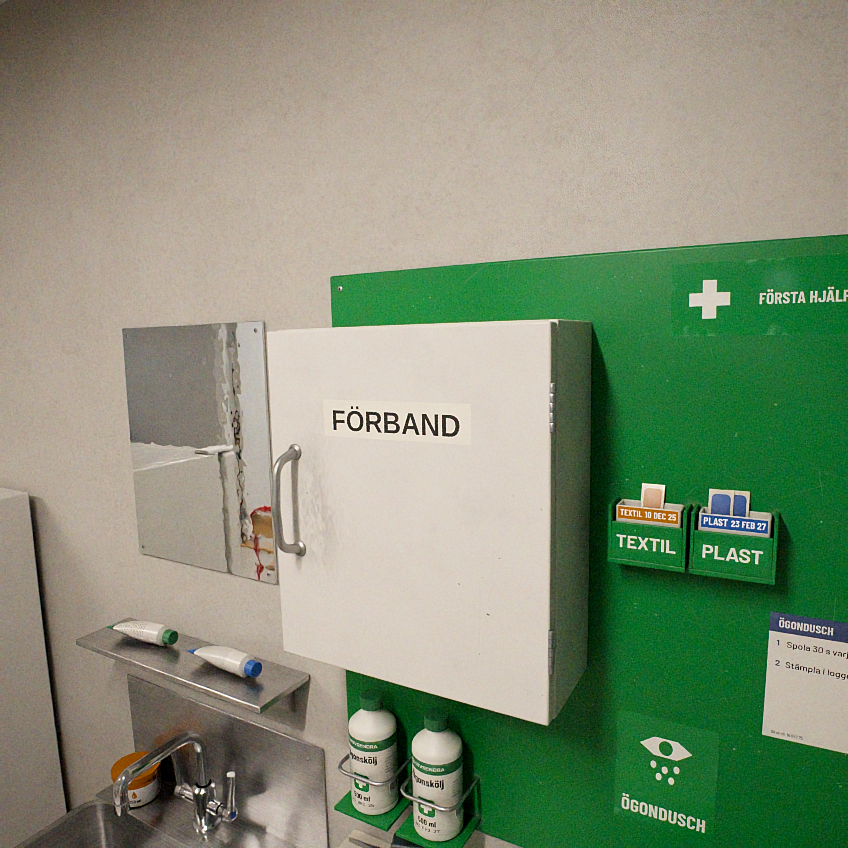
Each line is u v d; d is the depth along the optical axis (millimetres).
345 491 794
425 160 864
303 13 934
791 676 702
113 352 1244
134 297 1194
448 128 842
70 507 1381
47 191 1295
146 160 1136
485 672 725
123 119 1155
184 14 1052
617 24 723
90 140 1208
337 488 800
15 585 1397
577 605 766
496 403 680
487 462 693
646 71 714
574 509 736
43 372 1374
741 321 688
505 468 684
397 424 744
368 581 793
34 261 1345
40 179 1303
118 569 1319
